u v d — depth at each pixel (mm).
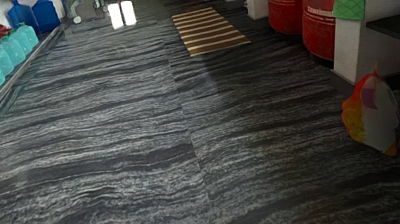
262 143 929
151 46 1945
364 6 877
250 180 809
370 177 745
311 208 701
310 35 1263
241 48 1630
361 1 880
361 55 961
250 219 706
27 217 844
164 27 2278
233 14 2234
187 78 1431
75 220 802
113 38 2279
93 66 1822
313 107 1042
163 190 837
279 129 973
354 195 709
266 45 1601
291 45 1539
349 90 1030
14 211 875
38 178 986
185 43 1860
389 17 912
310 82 1189
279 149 892
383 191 704
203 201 777
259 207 730
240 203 750
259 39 1695
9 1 2916
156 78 1497
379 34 939
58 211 842
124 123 1184
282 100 1116
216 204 762
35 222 823
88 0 4215
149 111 1229
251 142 943
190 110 1176
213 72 1434
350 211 676
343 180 752
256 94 1187
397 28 832
